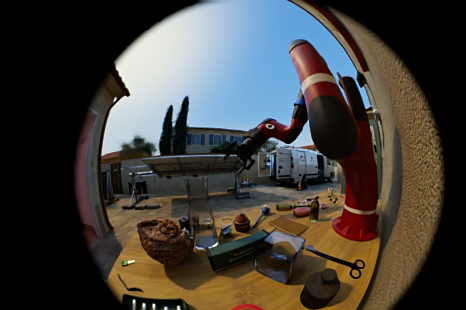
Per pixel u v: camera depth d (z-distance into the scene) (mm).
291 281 157
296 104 405
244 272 188
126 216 1248
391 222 195
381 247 211
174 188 4429
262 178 6968
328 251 225
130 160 2957
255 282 161
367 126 228
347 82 224
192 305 80
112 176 2236
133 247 146
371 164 236
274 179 5964
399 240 80
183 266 171
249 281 163
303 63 176
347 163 302
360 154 262
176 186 4481
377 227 232
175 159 2533
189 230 334
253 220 463
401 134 119
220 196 3863
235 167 4070
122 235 682
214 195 3999
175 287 105
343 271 143
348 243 231
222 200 3356
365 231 231
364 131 236
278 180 5676
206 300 101
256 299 119
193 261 198
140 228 128
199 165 3343
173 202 2838
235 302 109
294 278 163
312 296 86
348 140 170
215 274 173
